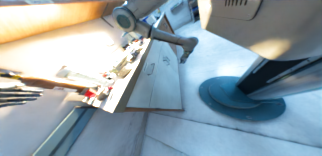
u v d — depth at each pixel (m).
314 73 0.180
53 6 0.394
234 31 0.113
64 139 0.422
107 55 0.809
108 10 0.874
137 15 0.243
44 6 0.364
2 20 0.298
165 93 0.556
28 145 0.349
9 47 0.382
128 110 0.270
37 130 0.377
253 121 0.514
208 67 0.987
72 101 0.503
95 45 0.737
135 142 0.774
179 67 1.314
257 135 0.472
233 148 0.490
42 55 0.459
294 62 0.204
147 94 0.384
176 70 1.058
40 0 0.351
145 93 0.374
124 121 0.746
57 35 0.539
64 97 0.480
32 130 0.367
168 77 0.710
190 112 0.765
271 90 0.317
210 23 0.164
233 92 0.573
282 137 0.424
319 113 0.410
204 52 1.207
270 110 0.481
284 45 0.068
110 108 0.233
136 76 0.333
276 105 0.481
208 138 0.581
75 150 0.453
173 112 0.863
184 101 0.874
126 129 0.739
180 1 1.972
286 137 0.418
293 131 0.418
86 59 0.640
